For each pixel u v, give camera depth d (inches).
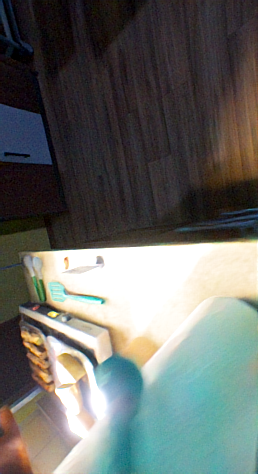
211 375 7.64
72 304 26.34
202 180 46.53
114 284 19.89
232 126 40.45
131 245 18.45
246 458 6.44
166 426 6.01
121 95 55.92
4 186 66.00
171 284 15.46
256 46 35.92
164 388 7.16
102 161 65.94
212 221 21.90
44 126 79.74
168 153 50.55
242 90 38.26
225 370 7.99
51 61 71.83
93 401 22.99
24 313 32.78
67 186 81.46
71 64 65.82
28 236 88.23
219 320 10.50
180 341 9.48
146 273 16.87
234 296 12.52
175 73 45.45
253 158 39.29
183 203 50.78
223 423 6.53
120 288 19.43
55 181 79.13
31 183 72.50
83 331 21.86
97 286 21.82
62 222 89.55
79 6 58.95
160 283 16.13
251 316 11.25
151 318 17.58
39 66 76.83
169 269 15.29
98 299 21.24
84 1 57.48
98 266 18.68
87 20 58.13
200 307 12.63
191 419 6.27
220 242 12.59
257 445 7.26
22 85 72.73
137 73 51.43
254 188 40.22
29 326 29.94
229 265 12.34
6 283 80.74
